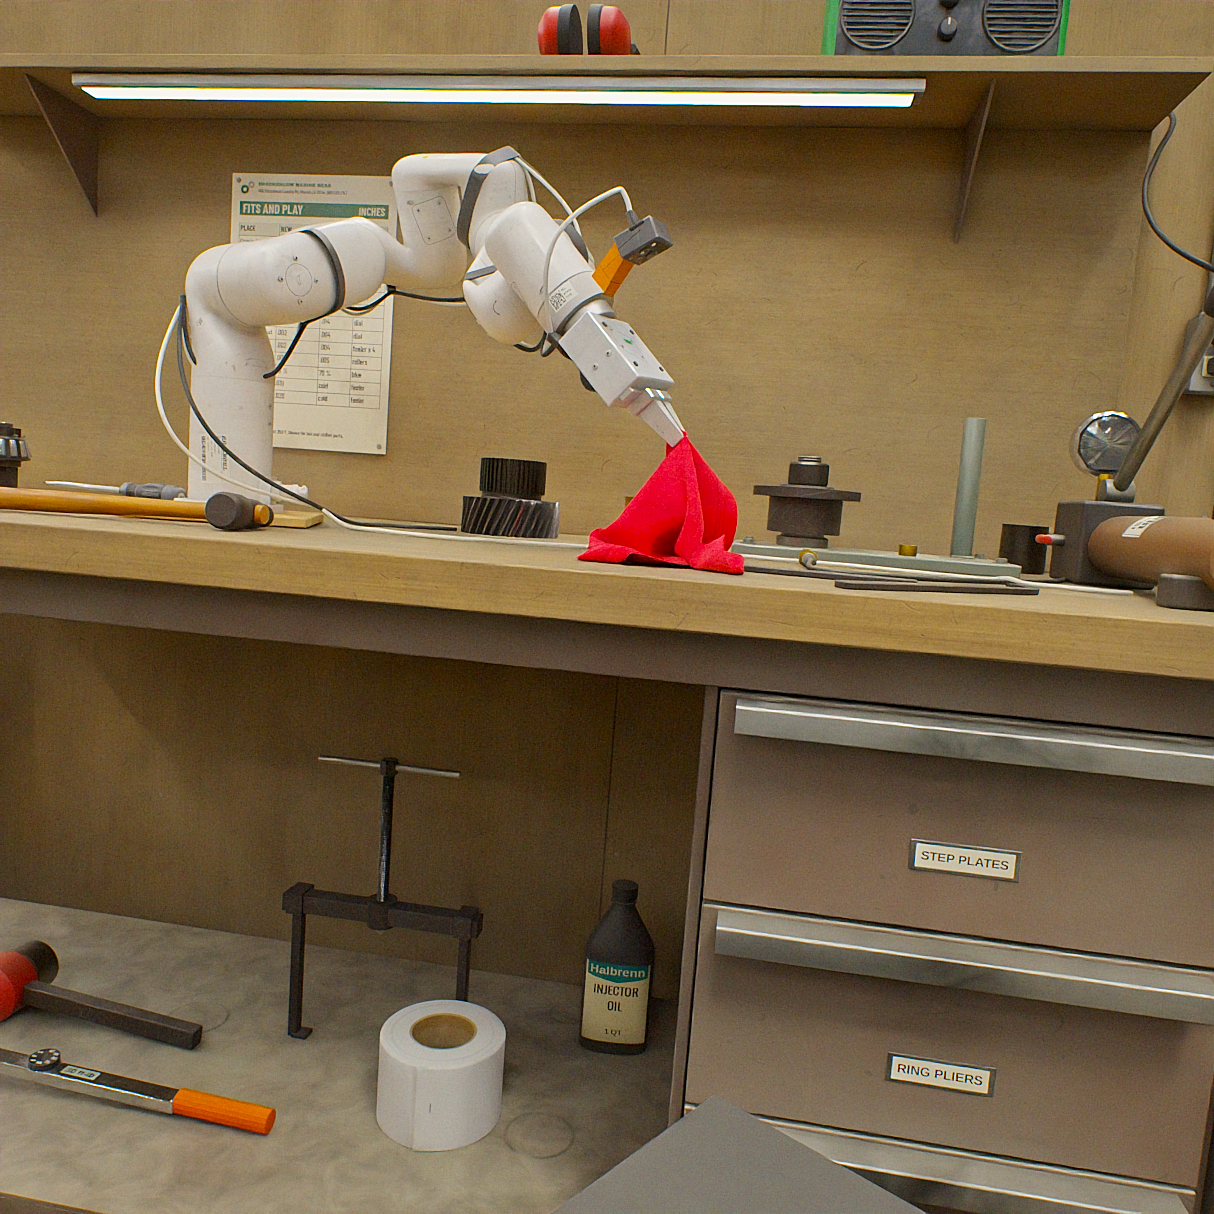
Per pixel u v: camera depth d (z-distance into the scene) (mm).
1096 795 791
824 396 1433
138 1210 1014
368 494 1561
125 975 1477
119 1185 1047
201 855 1695
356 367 1541
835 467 1440
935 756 809
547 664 855
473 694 1587
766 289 1432
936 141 1376
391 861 1638
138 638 1676
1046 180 1358
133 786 1704
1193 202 1351
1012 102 1274
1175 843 784
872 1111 845
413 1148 1134
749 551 1213
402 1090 1137
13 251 1622
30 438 1649
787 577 895
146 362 1602
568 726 1566
